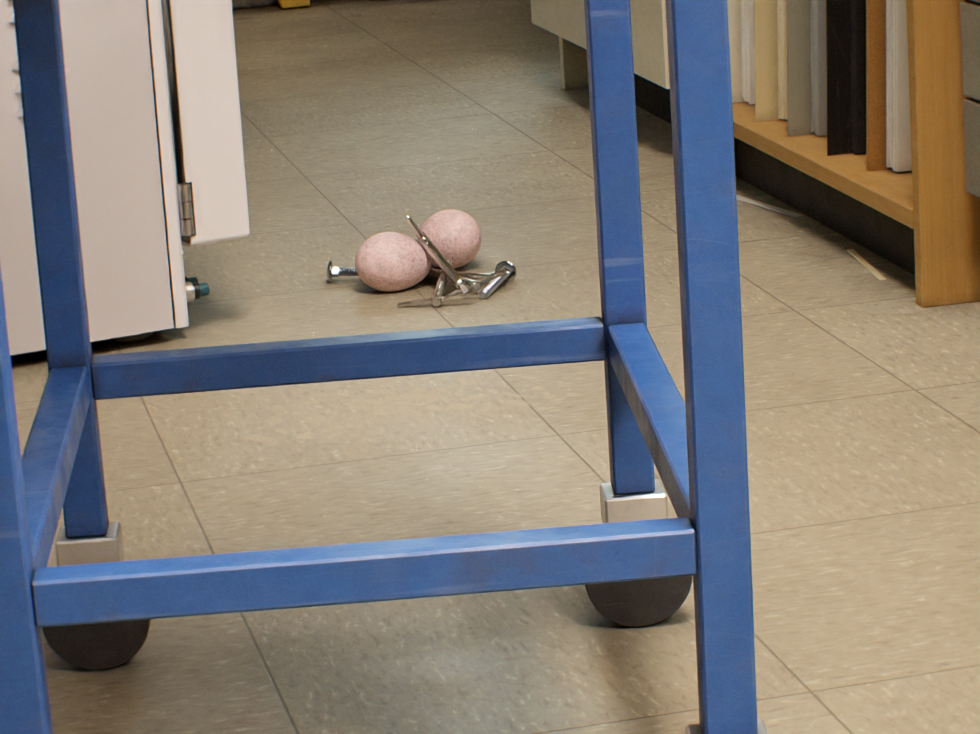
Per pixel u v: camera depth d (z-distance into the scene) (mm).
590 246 2969
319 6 5008
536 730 1691
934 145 2594
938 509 2050
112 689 1798
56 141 1741
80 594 1373
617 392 1808
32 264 2598
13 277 2593
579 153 3483
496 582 1387
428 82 4093
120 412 2446
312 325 2708
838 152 2907
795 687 1732
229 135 2660
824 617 1848
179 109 2634
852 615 1848
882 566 1938
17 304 2600
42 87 1732
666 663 1786
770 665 1771
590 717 1706
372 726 1713
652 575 1392
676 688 1743
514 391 2434
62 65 1739
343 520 2113
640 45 3409
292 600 1382
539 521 2082
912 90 2586
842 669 1756
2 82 2549
